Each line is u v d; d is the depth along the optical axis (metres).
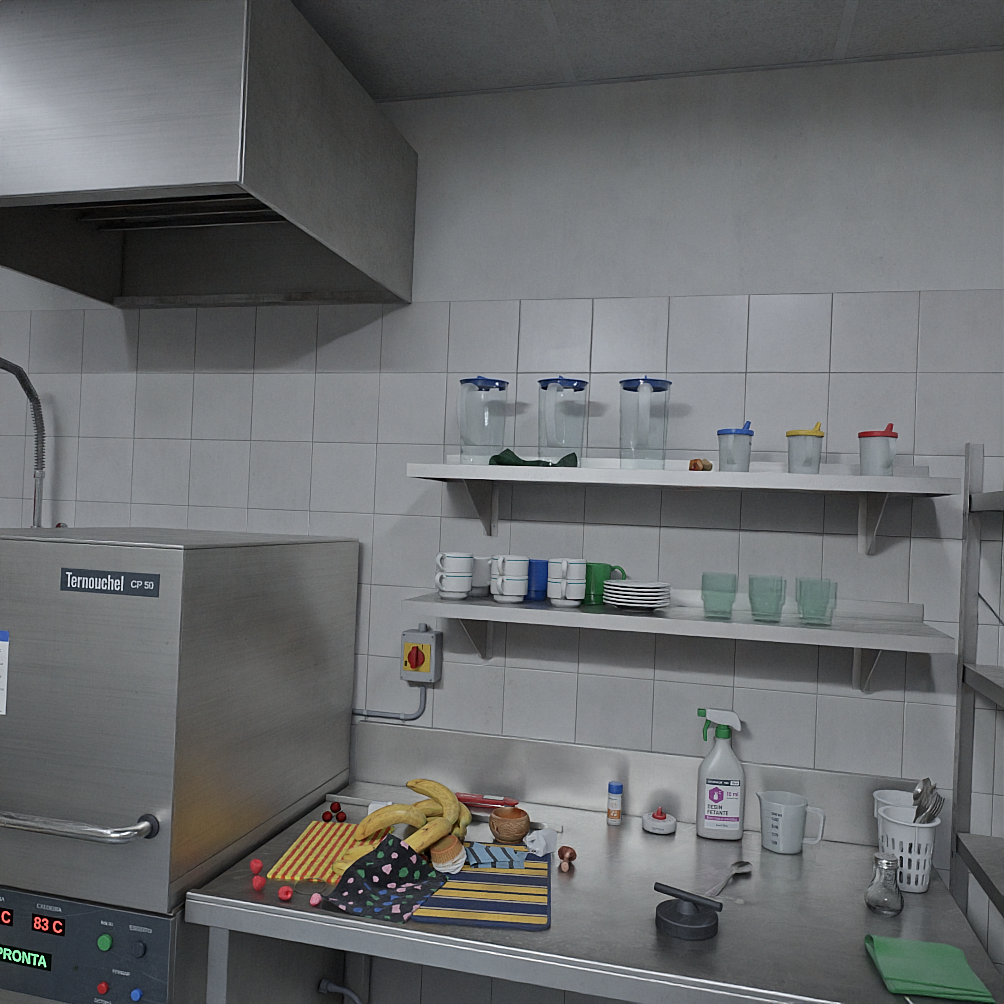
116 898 1.509
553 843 1.787
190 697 1.526
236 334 2.344
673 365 2.052
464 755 2.139
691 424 2.039
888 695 1.921
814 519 1.967
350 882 1.557
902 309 1.929
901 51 1.913
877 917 1.554
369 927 1.427
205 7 1.447
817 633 1.695
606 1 1.774
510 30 1.895
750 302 2.011
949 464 1.899
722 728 1.919
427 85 2.155
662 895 1.609
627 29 1.872
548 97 2.139
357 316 2.256
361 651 2.237
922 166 1.923
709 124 2.041
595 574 1.983
